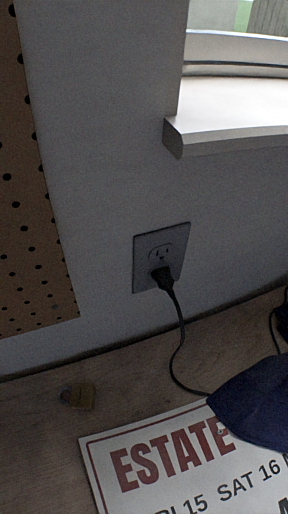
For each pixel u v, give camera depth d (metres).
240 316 0.548
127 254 0.341
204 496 0.341
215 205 0.335
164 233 0.329
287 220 0.428
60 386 0.449
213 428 0.405
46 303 0.312
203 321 0.540
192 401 0.445
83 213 0.270
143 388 0.456
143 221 0.310
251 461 0.372
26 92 0.151
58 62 0.164
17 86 0.146
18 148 0.176
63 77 0.173
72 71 0.172
